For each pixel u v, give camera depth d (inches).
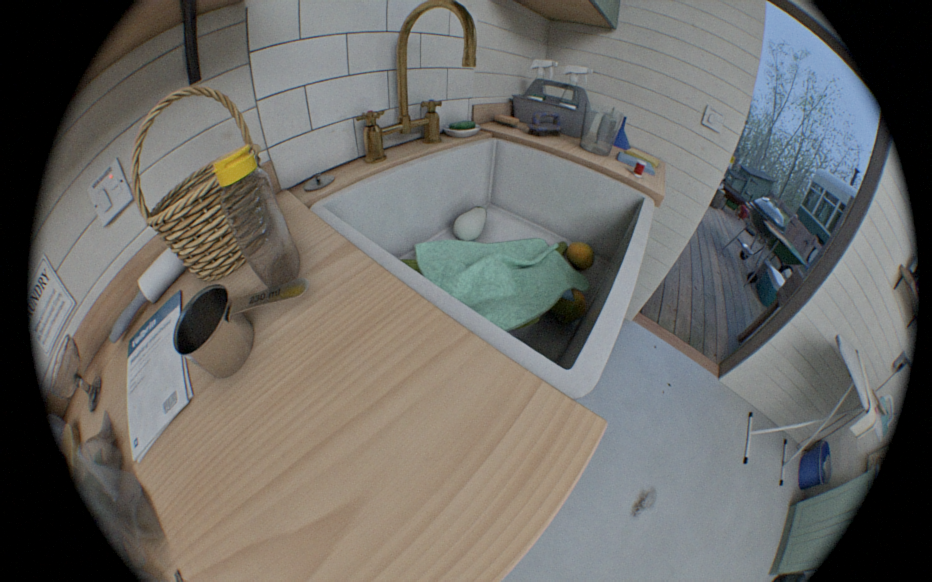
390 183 19.16
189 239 6.54
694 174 28.41
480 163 27.18
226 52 5.77
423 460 5.55
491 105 29.03
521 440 6.04
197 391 5.28
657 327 52.99
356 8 10.02
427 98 21.62
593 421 6.36
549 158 24.20
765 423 30.45
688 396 40.08
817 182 73.59
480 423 6.35
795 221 70.10
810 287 18.26
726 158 22.75
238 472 4.05
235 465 4.16
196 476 3.24
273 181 14.46
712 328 52.89
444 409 6.57
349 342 7.74
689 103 22.17
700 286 64.82
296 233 11.68
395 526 4.22
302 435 5.46
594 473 31.96
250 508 3.42
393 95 18.60
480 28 19.87
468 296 20.31
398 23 13.45
